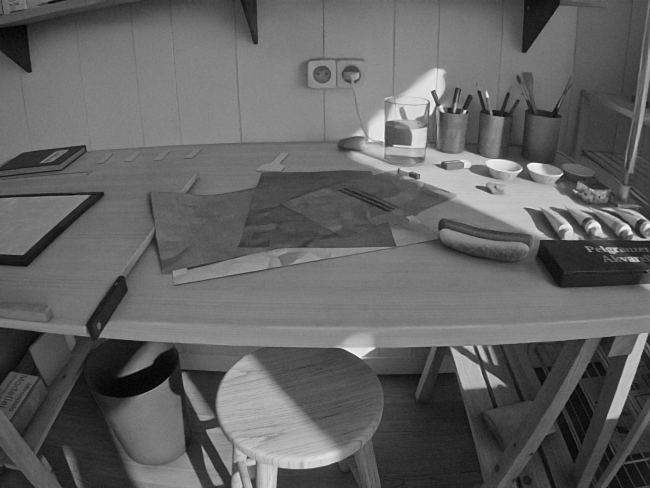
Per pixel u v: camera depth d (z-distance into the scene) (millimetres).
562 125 1056
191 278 556
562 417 1215
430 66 1010
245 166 931
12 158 1109
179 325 480
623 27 921
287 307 506
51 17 898
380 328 473
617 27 923
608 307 483
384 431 1230
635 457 1037
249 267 577
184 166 944
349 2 949
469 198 773
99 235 629
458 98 997
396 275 560
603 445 666
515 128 1068
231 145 1072
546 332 472
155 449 1070
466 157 978
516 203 755
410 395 1350
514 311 488
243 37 991
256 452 631
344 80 995
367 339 479
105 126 1092
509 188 817
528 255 597
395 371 1428
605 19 918
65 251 587
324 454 626
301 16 967
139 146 1117
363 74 986
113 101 1061
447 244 604
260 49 1004
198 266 579
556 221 646
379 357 1406
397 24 968
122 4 947
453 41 979
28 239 603
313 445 641
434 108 1057
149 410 999
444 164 903
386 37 983
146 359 1205
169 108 1071
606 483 816
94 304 478
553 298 506
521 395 984
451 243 597
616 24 920
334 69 983
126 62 1016
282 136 1100
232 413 696
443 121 972
